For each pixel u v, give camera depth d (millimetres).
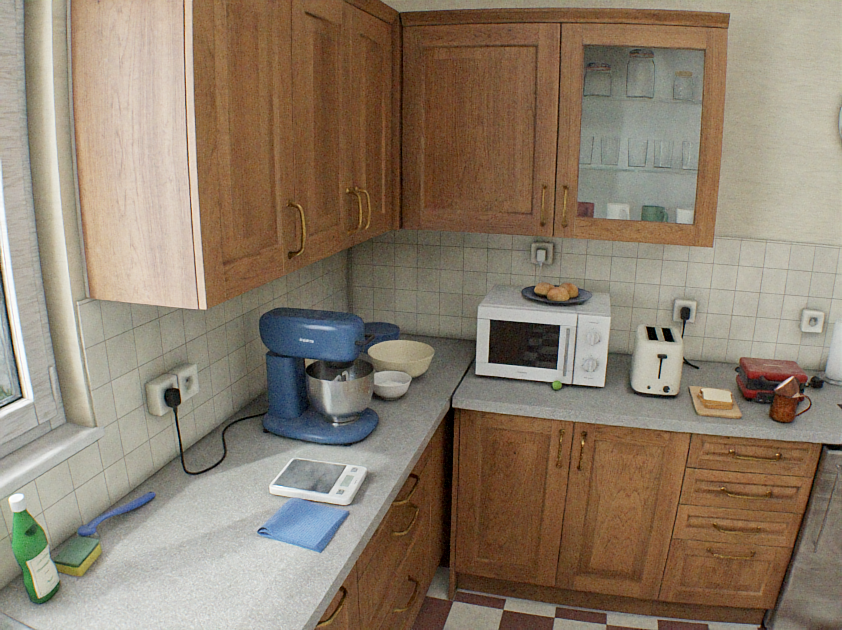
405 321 2726
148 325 1493
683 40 1849
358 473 1543
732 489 1930
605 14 1883
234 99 1220
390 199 2219
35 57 1121
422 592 2120
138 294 1238
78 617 1011
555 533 2151
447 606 2323
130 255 1219
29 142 1178
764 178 2175
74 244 1240
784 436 1798
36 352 1227
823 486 1797
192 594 1111
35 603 1028
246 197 1307
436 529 2250
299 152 1518
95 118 1161
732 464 1908
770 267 2243
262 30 1288
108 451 1372
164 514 1369
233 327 1881
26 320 1195
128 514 1357
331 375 1892
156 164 1146
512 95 2050
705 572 2031
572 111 2009
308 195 1605
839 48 1968
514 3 2266
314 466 1568
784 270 2230
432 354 2188
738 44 2077
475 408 2066
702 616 2147
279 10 1343
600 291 2457
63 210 1200
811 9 1962
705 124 1899
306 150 1556
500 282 2563
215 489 1489
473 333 2653
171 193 1153
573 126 2021
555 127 2038
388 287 2707
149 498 1413
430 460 2062
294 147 1490
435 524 2226
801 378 1933
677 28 1844
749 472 1904
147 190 1167
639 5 2142
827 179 2105
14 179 1129
